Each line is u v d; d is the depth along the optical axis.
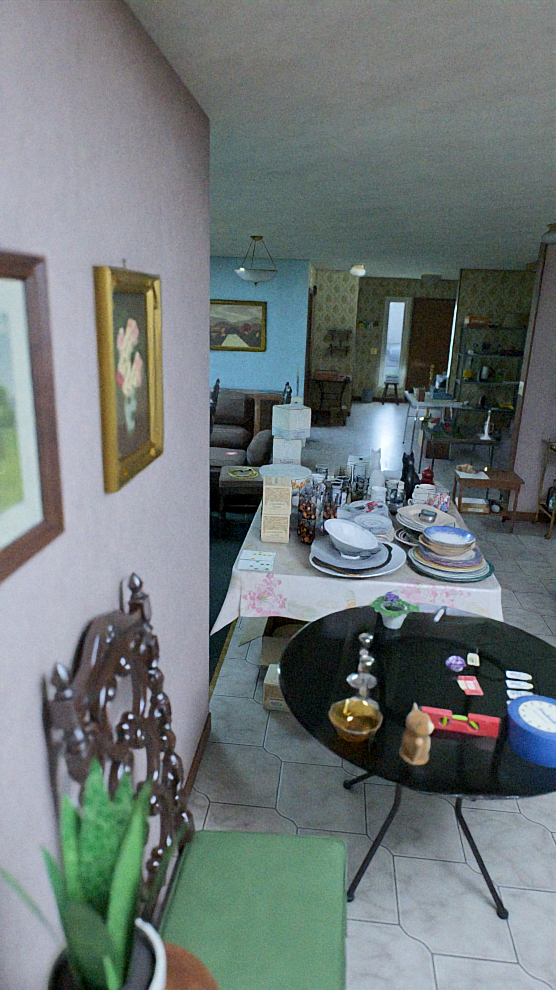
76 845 0.875
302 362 8.545
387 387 12.305
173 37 1.448
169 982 1.013
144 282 1.453
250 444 5.700
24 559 0.948
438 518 3.063
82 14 1.086
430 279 10.501
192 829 1.641
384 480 3.727
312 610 2.623
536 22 1.303
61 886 0.851
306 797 2.429
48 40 0.973
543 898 2.047
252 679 3.178
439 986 1.768
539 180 2.833
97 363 1.248
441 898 2.033
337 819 2.330
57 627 1.141
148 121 1.468
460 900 2.029
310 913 1.436
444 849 2.219
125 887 0.810
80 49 1.087
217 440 6.082
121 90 1.288
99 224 1.218
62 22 1.015
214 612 3.849
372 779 2.535
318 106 1.907
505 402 9.210
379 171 2.776
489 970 1.816
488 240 5.253
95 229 1.200
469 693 1.946
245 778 2.514
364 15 1.302
